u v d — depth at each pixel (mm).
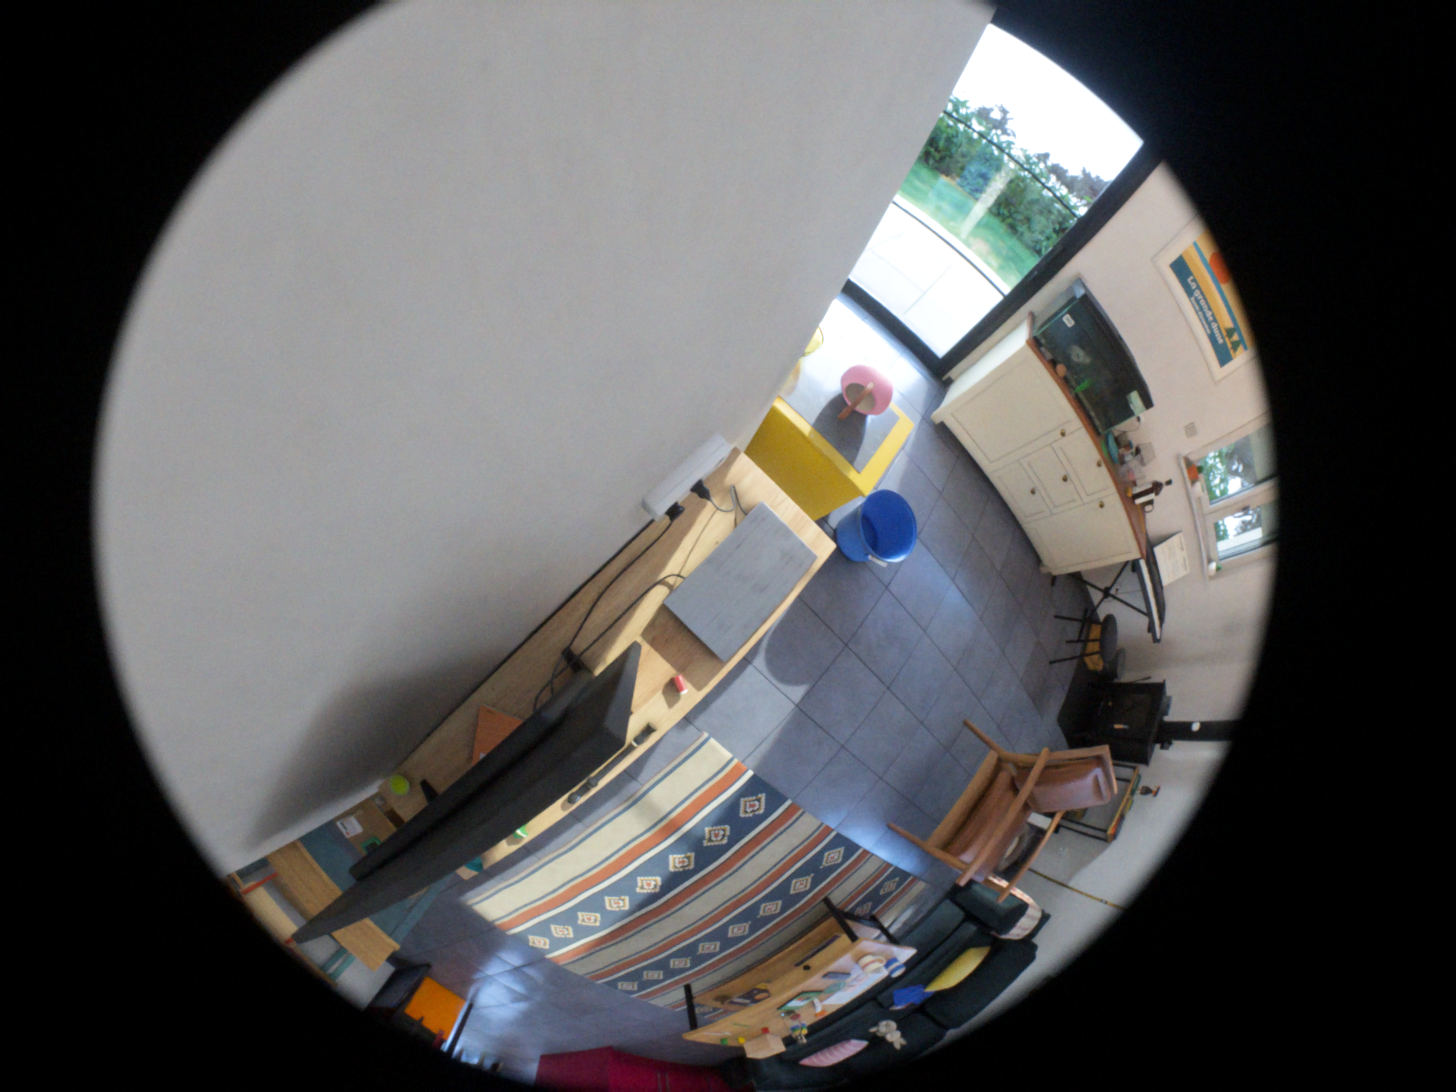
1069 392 874
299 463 93
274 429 73
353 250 60
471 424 183
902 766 1185
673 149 117
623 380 286
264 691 113
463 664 522
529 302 148
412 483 172
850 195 262
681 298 247
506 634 617
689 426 539
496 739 691
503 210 95
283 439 79
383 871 197
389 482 154
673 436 517
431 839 231
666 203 151
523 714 730
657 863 991
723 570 830
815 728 1221
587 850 978
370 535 164
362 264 67
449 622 355
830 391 1085
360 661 228
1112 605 1298
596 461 374
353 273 67
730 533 856
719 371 445
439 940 592
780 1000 431
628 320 224
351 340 85
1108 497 890
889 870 996
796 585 886
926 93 127
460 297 115
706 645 807
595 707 301
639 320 233
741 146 136
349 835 504
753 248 251
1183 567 605
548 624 799
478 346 145
